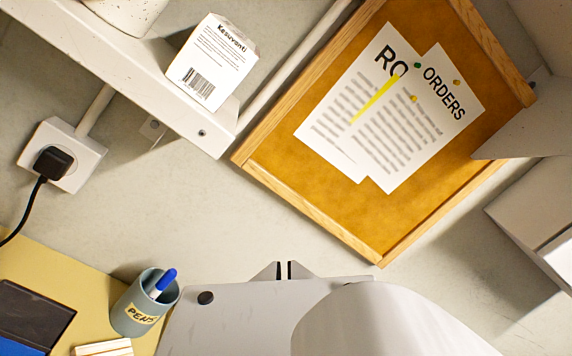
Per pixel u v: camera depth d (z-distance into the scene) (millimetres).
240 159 515
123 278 620
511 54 516
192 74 330
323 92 492
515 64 524
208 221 586
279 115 491
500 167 581
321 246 642
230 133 345
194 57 323
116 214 558
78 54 294
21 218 541
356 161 548
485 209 639
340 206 586
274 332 107
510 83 513
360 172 559
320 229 623
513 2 467
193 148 523
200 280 644
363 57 475
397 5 450
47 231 557
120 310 532
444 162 571
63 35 286
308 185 559
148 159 522
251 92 495
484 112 538
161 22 440
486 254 706
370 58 477
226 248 617
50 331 469
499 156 523
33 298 485
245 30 456
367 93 500
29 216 541
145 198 552
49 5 275
